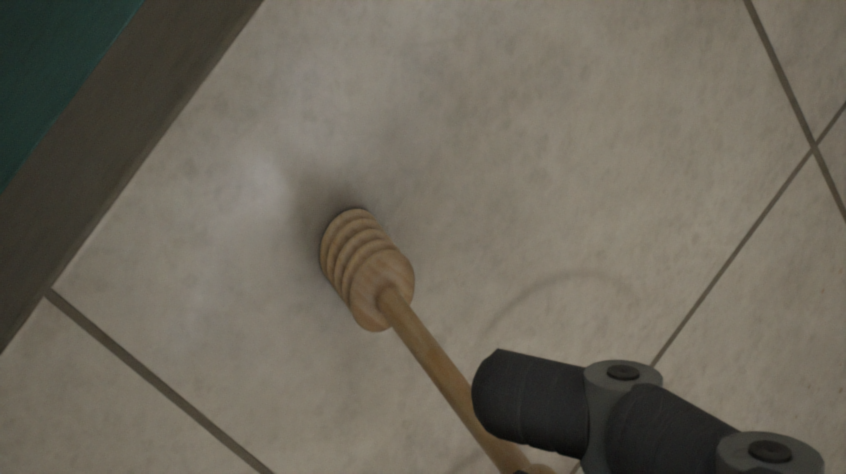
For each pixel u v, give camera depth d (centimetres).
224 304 30.8
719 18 36.0
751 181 39.6
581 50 33.7
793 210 41.3
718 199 39.1
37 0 39.0
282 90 29.3
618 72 34.8
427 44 31.0
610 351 39.2
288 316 32.0
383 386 34.7
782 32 37.7
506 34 32.2
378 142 31.4
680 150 37.3
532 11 32.3
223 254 30.2
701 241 39.5
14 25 39.3
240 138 29.2
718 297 41.0
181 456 31.9
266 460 33.5
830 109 40.3
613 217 36.9
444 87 31.8
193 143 28.6
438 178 32.8
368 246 30.1
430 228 33.4
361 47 30.0
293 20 28.8
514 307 36.2
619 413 18.8
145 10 32.2
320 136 30.4
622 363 20.2
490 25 31.8
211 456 32.4
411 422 35.8
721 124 37.8
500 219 34.6
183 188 28.9
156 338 30.1
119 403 30.3
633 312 39.1
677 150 37.2
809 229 42.2
